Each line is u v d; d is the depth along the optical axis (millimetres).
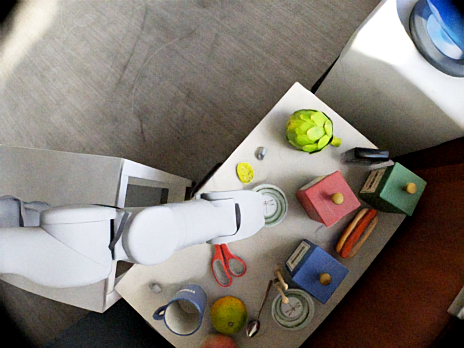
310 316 498
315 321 515
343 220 542
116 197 543
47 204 539
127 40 1528
